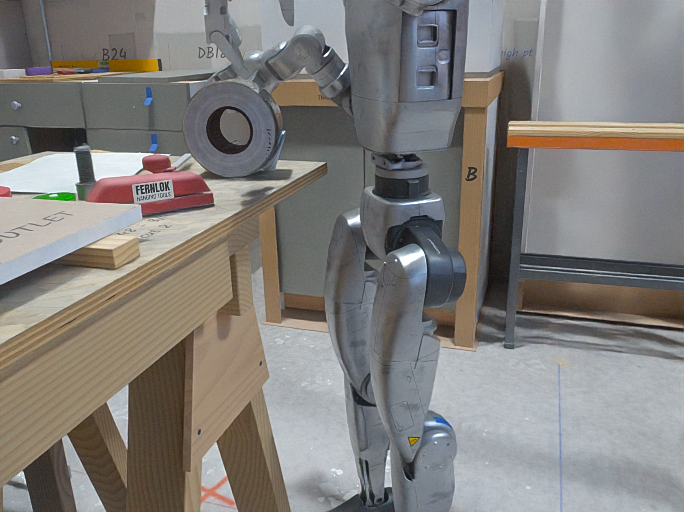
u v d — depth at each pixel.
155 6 2.783
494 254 2.659
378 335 0.921
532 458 1.533
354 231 1.082
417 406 0.957
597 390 1.819
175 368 0.759
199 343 0.749
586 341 2.111
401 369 0.918
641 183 2.190
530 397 1.792
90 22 2.915
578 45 2.163
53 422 0.469
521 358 2.011
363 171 2.026
